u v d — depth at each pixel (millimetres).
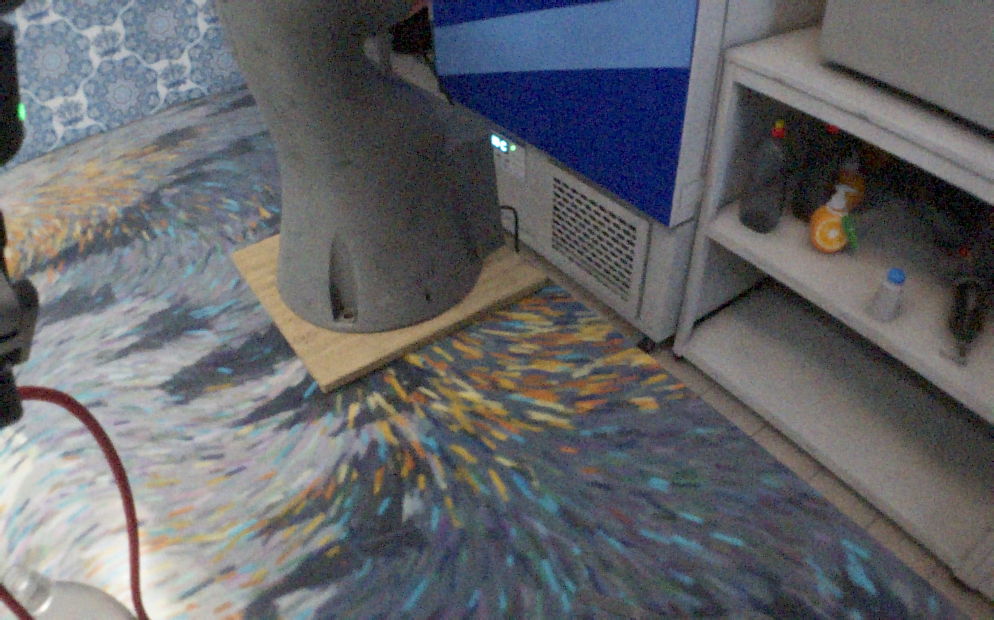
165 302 797
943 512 1452
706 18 1294
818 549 531
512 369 699
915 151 1118
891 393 1740
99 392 688
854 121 1198
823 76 1270
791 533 544
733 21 1346
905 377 1780
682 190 1562
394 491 593
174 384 695
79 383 698
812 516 555
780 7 1411
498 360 709
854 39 1197
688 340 1920
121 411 667
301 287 725
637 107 1531
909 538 1494
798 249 1559
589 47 1572
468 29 1949
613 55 1519
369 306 710
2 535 551
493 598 516
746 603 501
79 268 859
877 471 1556
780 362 1846
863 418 1682
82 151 1130
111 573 529
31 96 1072
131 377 704
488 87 1995
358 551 549
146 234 912
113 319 777
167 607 508
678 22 1324
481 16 1869
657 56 1412
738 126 1560
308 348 710
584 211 1990
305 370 706
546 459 614
